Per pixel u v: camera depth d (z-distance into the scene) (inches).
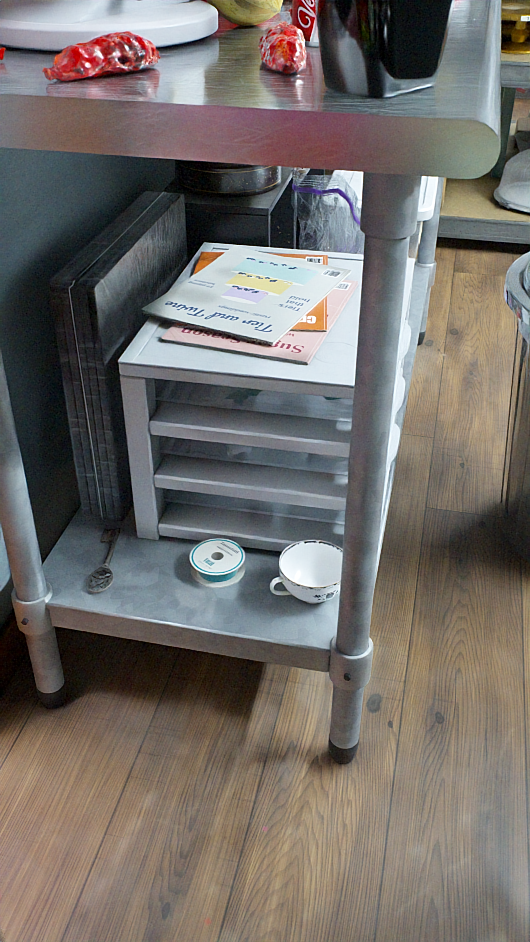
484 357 87.40
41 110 27.20
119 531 50.64
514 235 107.84
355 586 40.11
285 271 52.11
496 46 35.64
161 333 46.55
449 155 25.31
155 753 48.60
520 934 40.50
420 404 79.82
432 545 63.43
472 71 30.31
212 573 46.59
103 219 58.94
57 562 48.72
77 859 43.44
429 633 56.22
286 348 44.70
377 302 31.97
